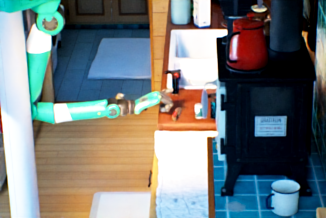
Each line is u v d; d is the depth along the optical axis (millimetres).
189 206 3532
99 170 5713
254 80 2839
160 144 4008
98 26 8112
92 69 7189
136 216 5182
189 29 5288
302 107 2884
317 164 3179
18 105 3842
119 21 8054
